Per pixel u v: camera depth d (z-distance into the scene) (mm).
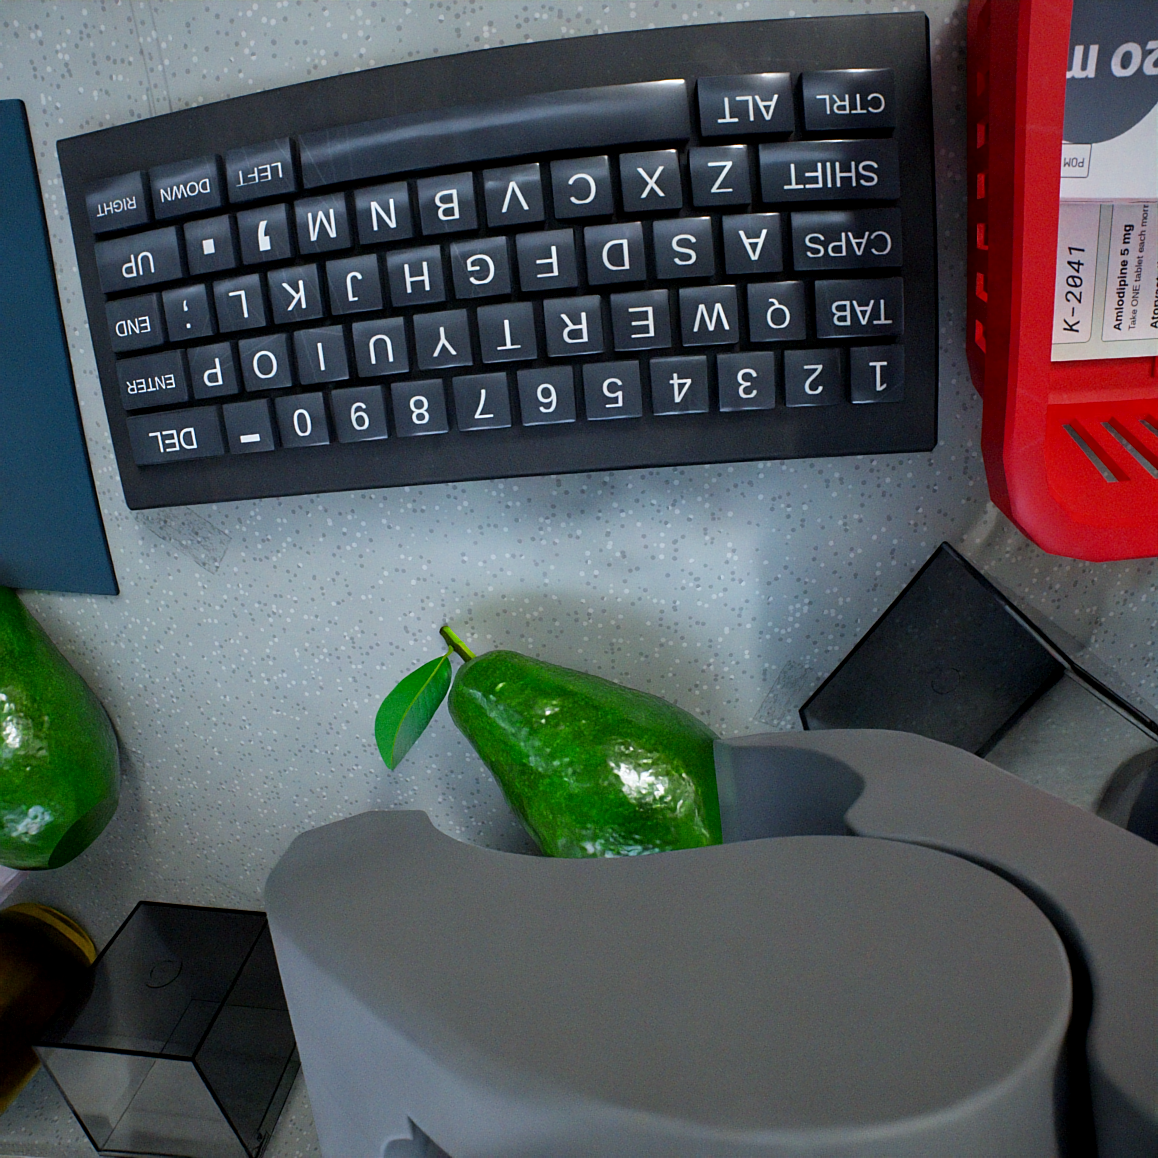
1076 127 160
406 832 97
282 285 202
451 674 243
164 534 256
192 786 304
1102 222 187
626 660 260
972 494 226
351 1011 57
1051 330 136
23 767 232
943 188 192
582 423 212
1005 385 144
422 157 189
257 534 253
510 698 224
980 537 231
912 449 205
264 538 253
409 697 231
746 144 185
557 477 236
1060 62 118
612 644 258
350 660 270
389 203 193
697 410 203
